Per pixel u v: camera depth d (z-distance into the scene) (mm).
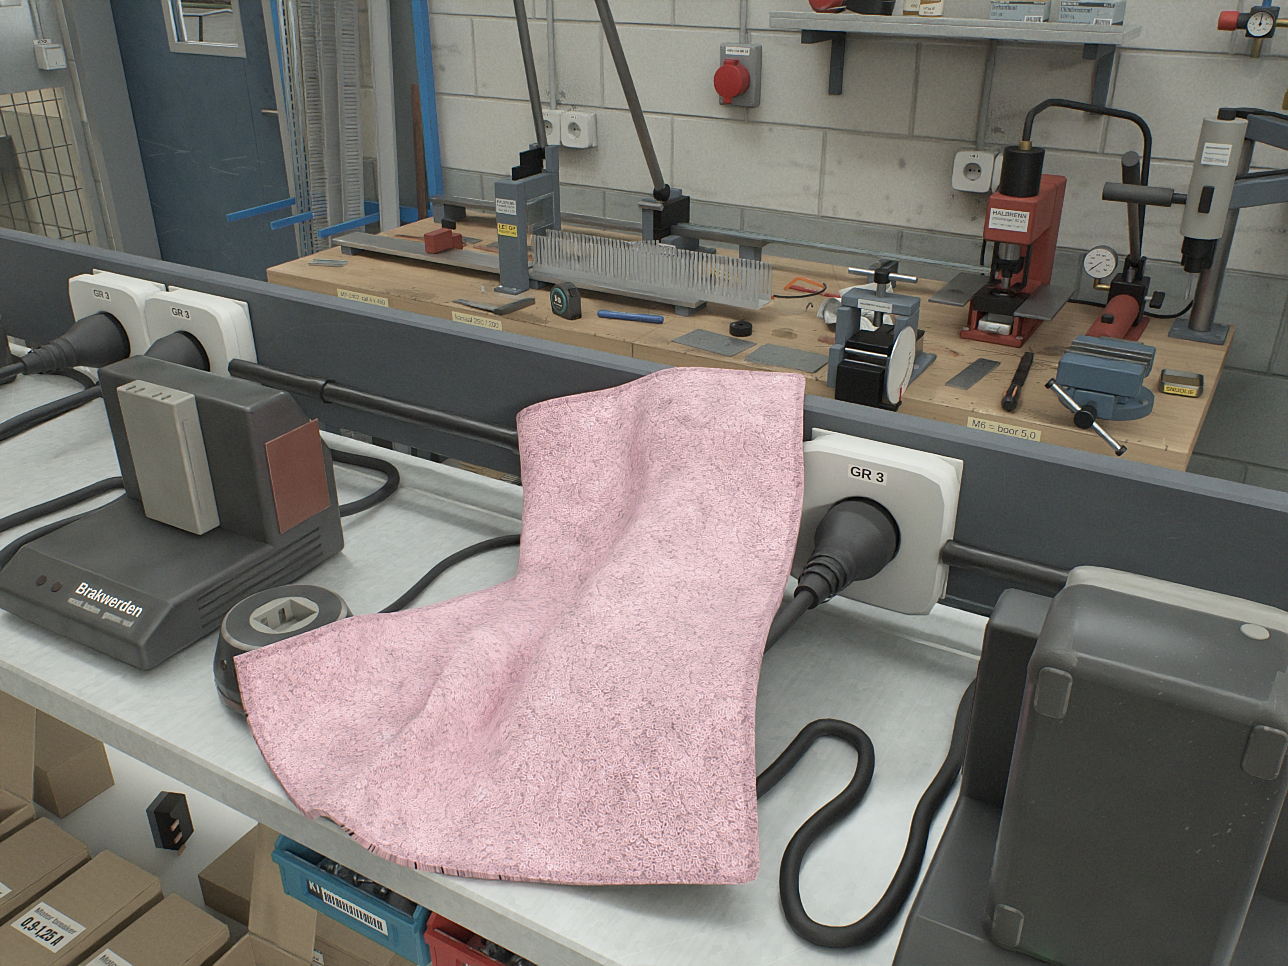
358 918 623
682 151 2770
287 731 507
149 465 614
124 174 3984
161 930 779
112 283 811
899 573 568
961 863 408
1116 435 1792
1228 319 2295
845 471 561
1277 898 393
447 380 712
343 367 756
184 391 599
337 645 527
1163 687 308
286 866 634
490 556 667
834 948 414
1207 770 310
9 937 774
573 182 2966
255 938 777
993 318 2232
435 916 590
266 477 599
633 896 436
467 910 442
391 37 3073
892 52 2425
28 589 592
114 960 756
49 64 3690
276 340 780
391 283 2530
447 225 2661
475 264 2542
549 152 2443
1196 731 307
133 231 4065
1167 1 2133
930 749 513
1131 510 522
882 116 2489
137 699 546
